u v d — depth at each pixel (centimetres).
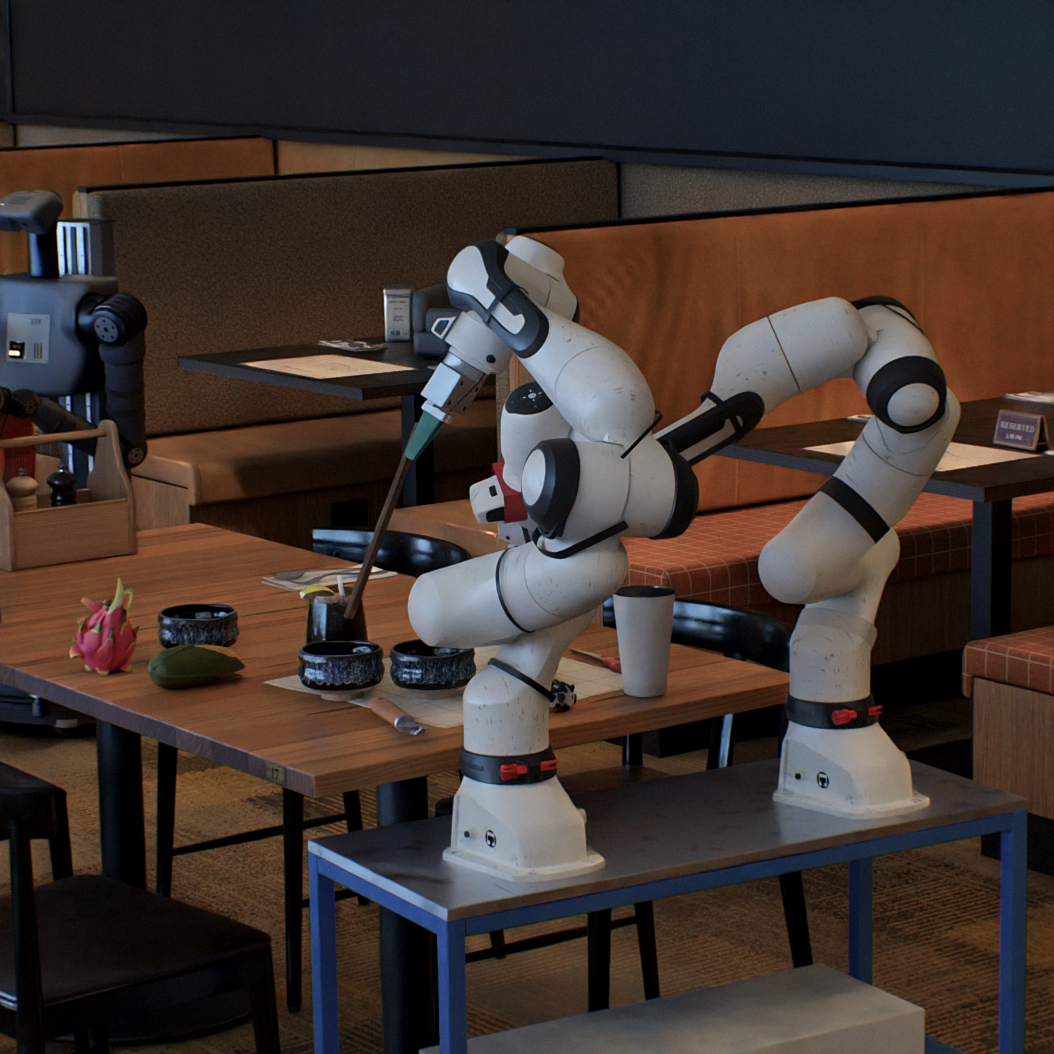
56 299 715.1
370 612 499.0
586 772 505.3
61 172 1086.3
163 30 1214.4
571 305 401.8
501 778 397.8
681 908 584.9
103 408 735.2
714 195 944.3
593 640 475.6
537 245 407.7
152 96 1227.3
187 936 422.1
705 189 947.5
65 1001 402.8
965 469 629.6
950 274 789.2
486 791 398.7
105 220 731.3
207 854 625.8
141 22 1227.2
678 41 966.0
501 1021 523.8
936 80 877.8
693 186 951.9
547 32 1018.6
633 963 553.1
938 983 539.7
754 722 711.8
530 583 379.8
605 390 371.9
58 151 1086.0
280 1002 535.3
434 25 1068.9
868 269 772.3
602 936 459.3
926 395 398.7
